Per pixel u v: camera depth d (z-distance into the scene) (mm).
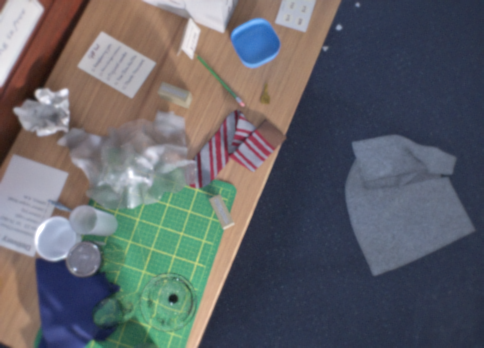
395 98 1990
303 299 1825
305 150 1939
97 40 1048
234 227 978
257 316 1810
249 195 991
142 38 1053
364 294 1834
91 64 1037
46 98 968
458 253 1872
